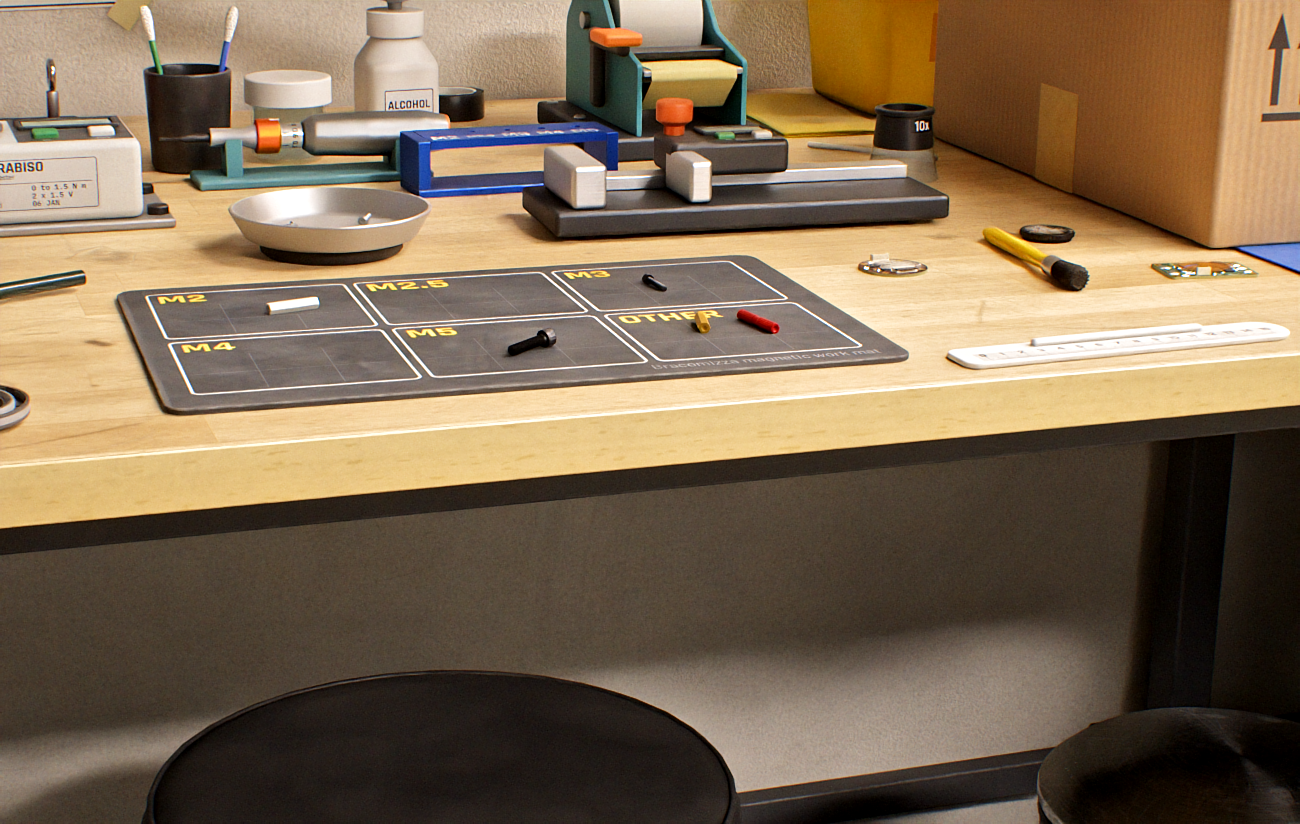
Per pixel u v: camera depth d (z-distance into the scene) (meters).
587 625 1.865
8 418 0.903
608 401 0.959
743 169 1.296
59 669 1.730
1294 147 1.241
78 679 1.737
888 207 1.288
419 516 1.790
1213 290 1.161
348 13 1.661
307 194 1.260
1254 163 1.237
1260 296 1.150
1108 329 1.083
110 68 1.618
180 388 0.958
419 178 1.353
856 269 1.196
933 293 1.148
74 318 1.079
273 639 1.780
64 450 0.886
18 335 1.049
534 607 1.845
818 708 1.960
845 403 0.977
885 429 0.987
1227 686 2.097
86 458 0.877
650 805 1.267
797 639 1.934
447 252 1.222
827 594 1.931
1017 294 1.148
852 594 1.939
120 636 1.738
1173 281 1.179
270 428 0.917
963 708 2.009
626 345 1.033
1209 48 1.229
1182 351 1.047
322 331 1.050
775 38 1.774
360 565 1.786
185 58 1.633
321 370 0.987
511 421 0.930
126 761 1.769
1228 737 1.529
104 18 1.607
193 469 0.891
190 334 1.042
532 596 1.842
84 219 1.258
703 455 0.962
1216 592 1.975
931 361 1.025
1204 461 1.932
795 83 1.791
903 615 1.962
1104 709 2.059
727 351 1.025
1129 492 2.002
